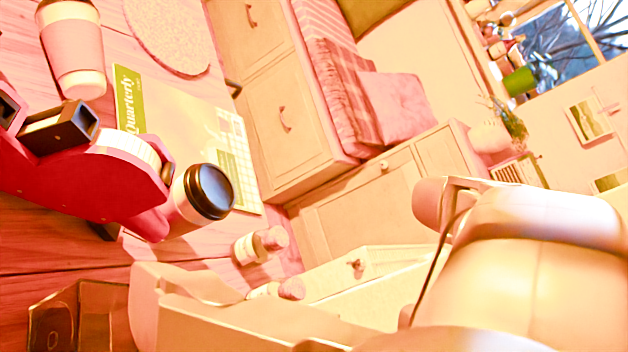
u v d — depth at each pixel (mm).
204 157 699
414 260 1195
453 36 2223
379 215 1972
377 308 673
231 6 2311
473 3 2196
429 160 1875
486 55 2095
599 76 1895
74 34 534
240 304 112
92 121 426
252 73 2204
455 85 2196
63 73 530
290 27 2094
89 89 545
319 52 1969
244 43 2243
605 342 71
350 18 2399
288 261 2084
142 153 436
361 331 103
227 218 691
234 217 704
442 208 197
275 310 111
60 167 421
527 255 88
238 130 795
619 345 72
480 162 1873
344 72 2041
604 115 1839
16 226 454
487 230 98
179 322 105
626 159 1821
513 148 2038
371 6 2342
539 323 74
